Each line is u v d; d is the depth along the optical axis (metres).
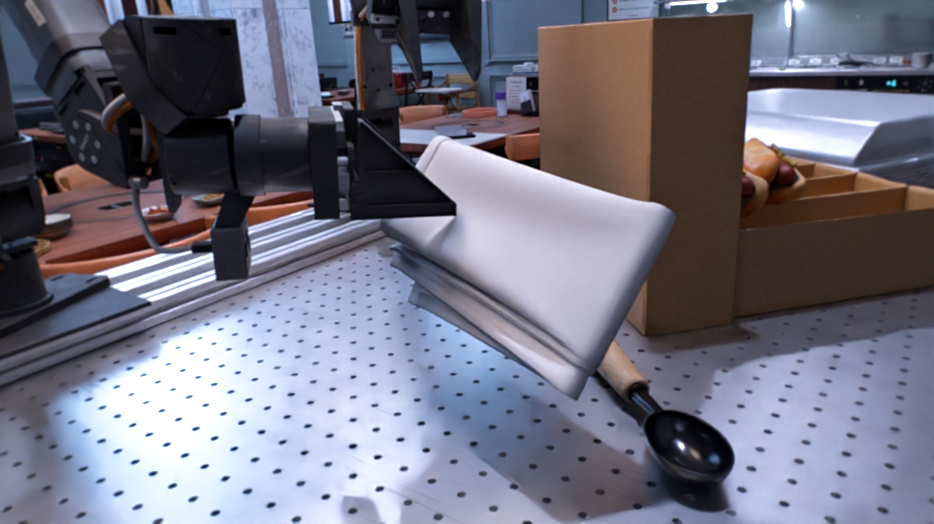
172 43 0.416
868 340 0.600
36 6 0.467
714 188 0.598
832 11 4.609
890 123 1.421
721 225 0.611
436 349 0.627
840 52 4.654
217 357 0.634
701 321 0.639
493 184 0.482
